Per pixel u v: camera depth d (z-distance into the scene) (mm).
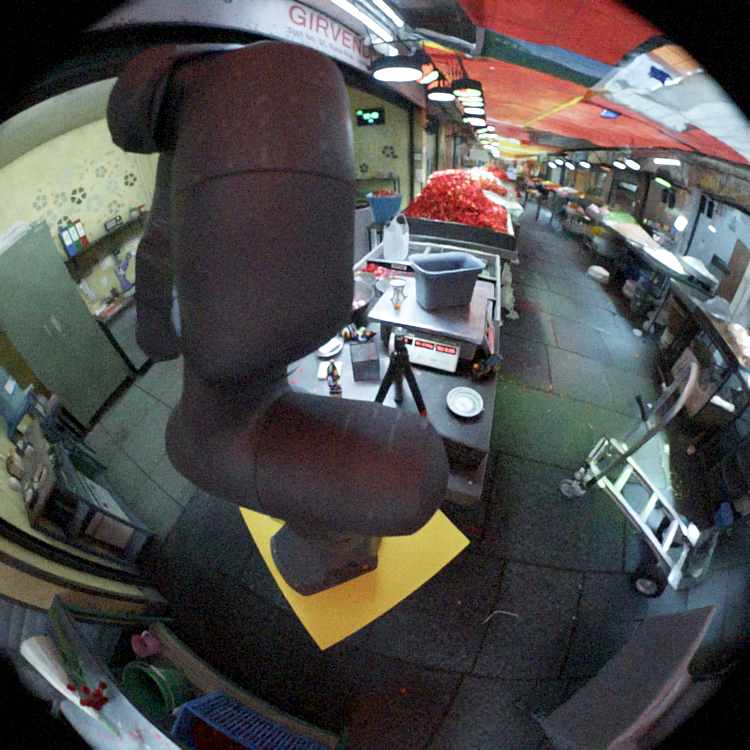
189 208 84
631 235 2594
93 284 1666
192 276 99
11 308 702
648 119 763
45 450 659
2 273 520
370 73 1191
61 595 326
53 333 1169
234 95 60
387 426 172
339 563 357
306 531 254
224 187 80
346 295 139
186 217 87
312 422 172
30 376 1162
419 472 156
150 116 67
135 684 332
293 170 87
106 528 899
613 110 1118
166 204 207
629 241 2553
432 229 1777
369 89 1551
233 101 61
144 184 1709
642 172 2663
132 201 1696
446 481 176
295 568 357
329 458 157
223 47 61
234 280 100
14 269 626
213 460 162
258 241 95
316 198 99
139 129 73
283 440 165
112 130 66
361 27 687
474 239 1709
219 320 107
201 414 141
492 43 718
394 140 3019
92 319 1527
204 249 92
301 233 102
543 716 339
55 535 520
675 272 1802
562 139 4112
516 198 2939
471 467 573
